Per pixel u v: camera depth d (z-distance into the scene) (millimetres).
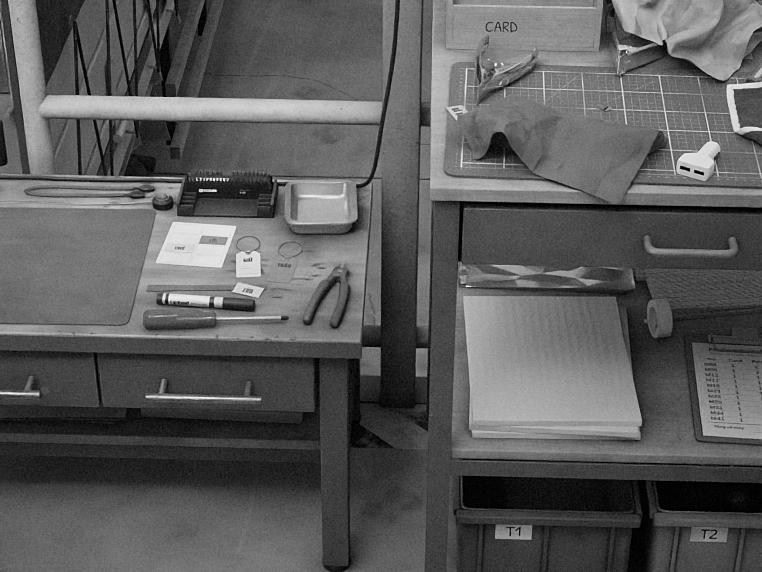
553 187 1911
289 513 2633
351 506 2648
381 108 2578
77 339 2268
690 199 1906
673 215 1921
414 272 2705
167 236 2475
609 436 2156
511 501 2504
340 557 2506
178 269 2401
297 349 2265
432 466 2152
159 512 2633
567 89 2111
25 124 2611
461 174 1928
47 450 2546
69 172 3287
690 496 2428
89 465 2729
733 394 2237
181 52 4762
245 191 2545
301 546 2569
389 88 2370
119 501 2655
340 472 2413
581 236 1941
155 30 4140
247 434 2525
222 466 2729
